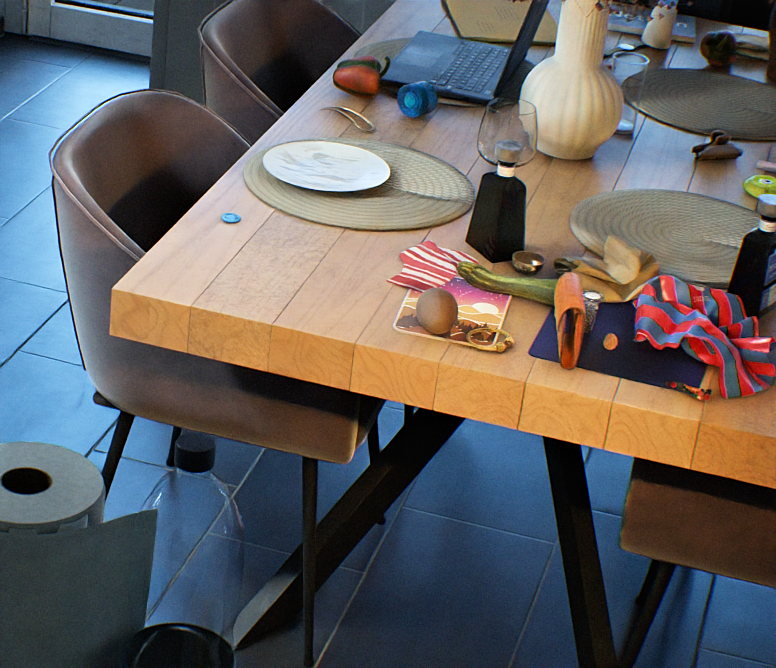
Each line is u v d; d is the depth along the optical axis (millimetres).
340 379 2678
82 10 5903
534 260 2916
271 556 3514
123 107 3320
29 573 1483
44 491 1513
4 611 1499
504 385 2597
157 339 2753
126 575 1536
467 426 4002
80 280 3065
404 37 3870
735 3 4436
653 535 2828
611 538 3648
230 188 3103
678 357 2679
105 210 3216
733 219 3143
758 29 4379
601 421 2568
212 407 3060
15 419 3887
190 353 2744
